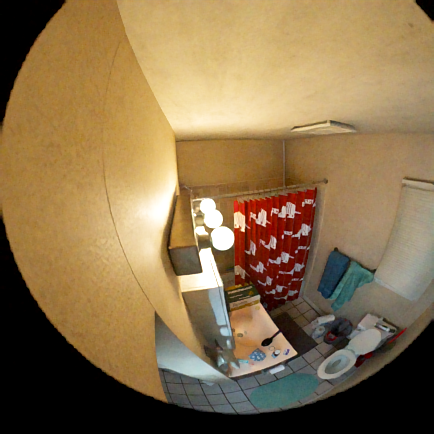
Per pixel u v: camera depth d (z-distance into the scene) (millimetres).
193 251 353
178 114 533
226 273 2121
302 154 1869
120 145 143
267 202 1241
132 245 141
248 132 1254
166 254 314
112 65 90
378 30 68
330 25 100
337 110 478
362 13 57
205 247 441
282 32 135
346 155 1241
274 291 1454
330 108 466
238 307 1072
